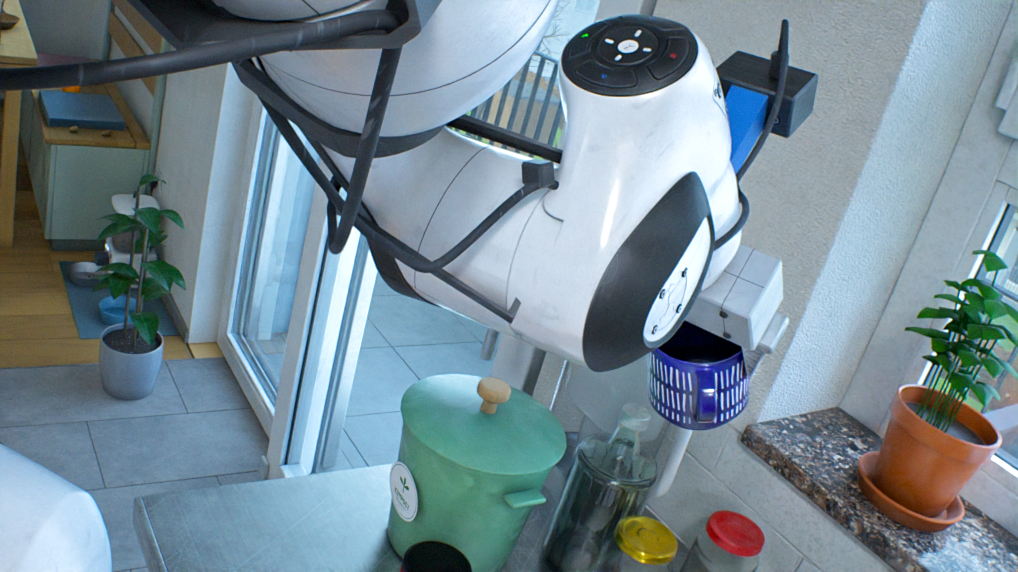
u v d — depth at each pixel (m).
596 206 0.411
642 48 0.418
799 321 0.916
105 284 2.372
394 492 0.883
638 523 0.865
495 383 0.867
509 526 0.860
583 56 0.423
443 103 0.256
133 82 3.590
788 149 0.924
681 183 0.426
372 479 1.002
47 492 0.325
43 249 3.158
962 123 0.919
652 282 0.409
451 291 0.458
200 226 2.720
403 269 0.473
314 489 0.957
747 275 0.562
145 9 0.211
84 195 3.119
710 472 1.013
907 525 0.828
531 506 0.875
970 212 0.915
